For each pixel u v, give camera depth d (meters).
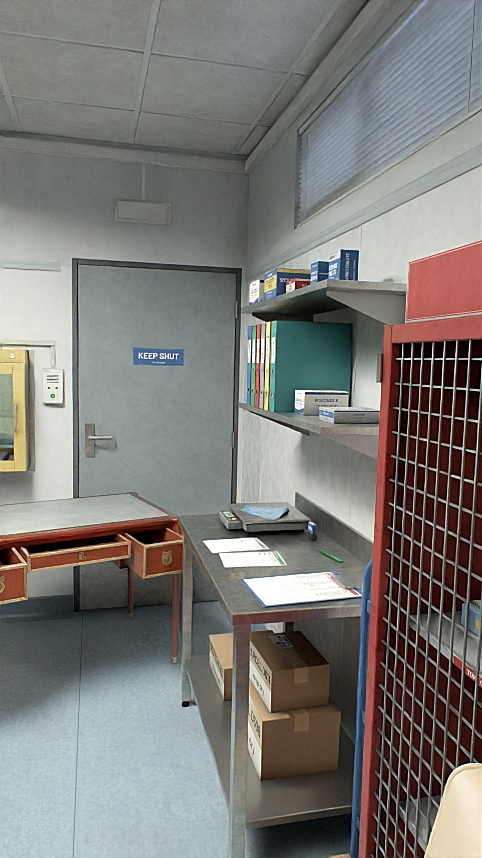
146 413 3.714
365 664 1.607
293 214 2.884
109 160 3.508
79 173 3.478
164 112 3.051
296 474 2.847
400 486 1.047
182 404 3.759
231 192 3.686
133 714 2.677
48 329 3.531
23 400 3.359
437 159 1.680
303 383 2.177
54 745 2.450
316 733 1.966
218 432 3.830
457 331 0.819
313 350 2.173
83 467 3.663
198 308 3.717
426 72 1.761
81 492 3.676
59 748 2.432
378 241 2.027
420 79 1.801
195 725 2.607
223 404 3.818
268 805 1.832
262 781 1.936
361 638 1.605
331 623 2.431
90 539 3.012
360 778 1.641
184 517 2.660
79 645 3.308
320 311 2.430
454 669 1.112
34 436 3.573
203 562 2.077
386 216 1.972
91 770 2.307
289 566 2.052
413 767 1.115
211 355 3.767
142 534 3.257
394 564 1.061
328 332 2.180
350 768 2.009
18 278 3.464
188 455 3.802
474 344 1.050
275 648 2.102
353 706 2.227
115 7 2.151
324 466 2.503
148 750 2.433
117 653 3.228
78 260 3.529
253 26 2.251
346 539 2.244
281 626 3.077
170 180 3.597
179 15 2.191
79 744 2.460
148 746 2.458
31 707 2.712
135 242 3.589
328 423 1.802
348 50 2.217
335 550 2.241
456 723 1.126
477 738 1.140
